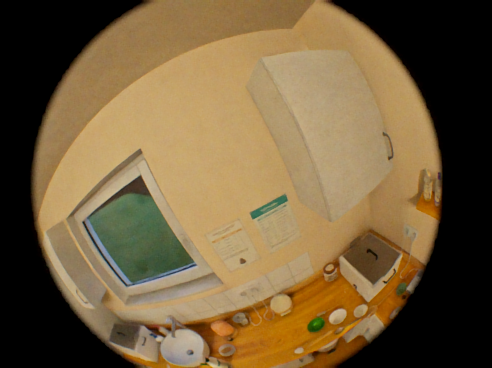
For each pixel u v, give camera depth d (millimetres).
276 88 505
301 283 1015
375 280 530
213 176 837
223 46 706
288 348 566
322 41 586
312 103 504
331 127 526
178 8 288
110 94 623
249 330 837
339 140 538
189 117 772
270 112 679
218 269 937
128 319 994
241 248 920
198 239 888
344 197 583
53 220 730
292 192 895
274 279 995
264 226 909
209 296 974
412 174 465
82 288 600
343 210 593
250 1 355
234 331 848
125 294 1042
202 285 977
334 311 639
